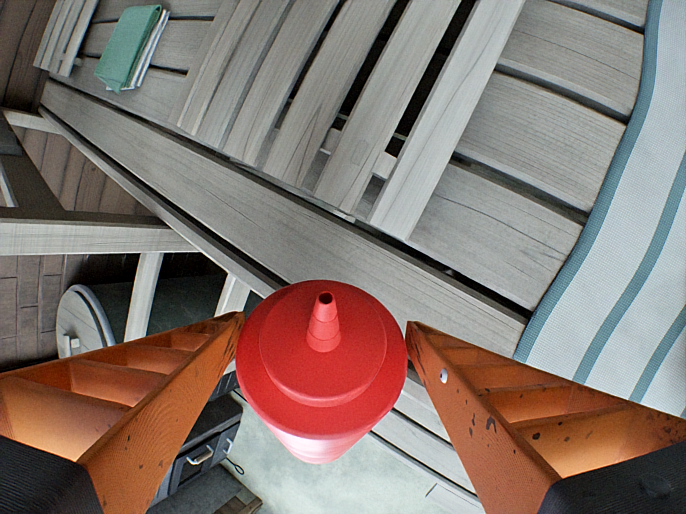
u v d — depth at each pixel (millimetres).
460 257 268
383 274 297
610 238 215
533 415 59
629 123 202
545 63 229
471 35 213
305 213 328
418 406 711
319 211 326
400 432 730
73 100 612
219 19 285
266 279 356
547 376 65
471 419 56
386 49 221
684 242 188
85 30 560
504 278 254
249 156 251
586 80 216
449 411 67
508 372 72
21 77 677
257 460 1662
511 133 246
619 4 194
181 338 78
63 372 50
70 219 312
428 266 285
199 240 396
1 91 644
